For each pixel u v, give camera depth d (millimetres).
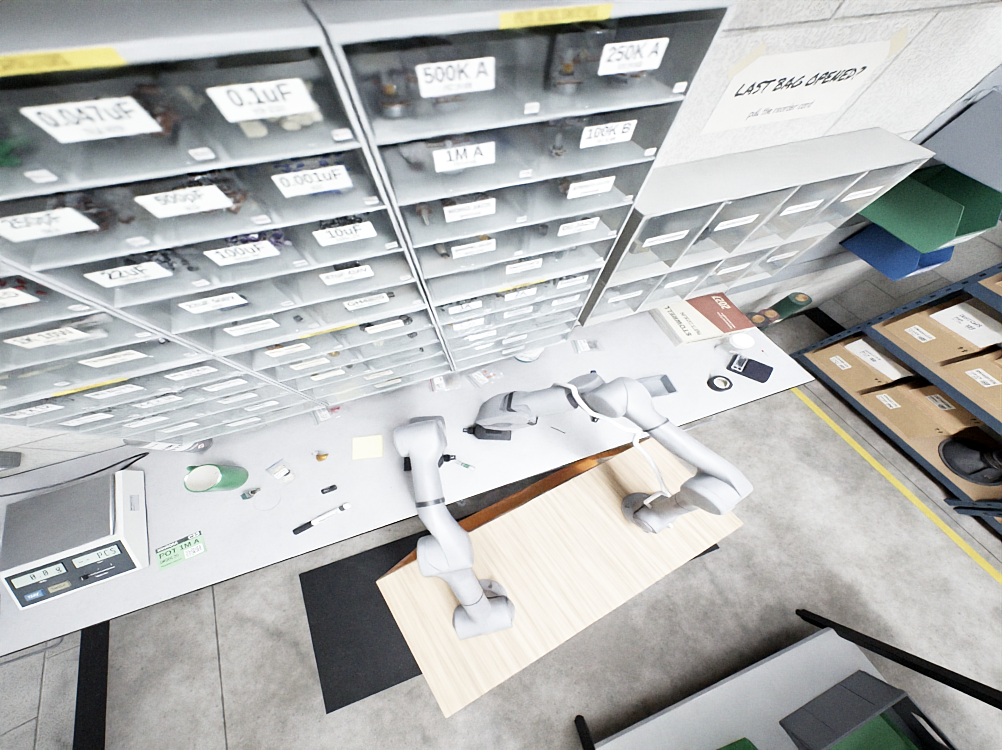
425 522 453
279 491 826
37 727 1064
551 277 538
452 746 1191
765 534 1553
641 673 1298
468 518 1448
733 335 1084
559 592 768
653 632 1363
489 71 243
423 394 965
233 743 1187
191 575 735
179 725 1208
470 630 628
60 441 765
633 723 1228
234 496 818
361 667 1293
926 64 525
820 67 466
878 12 420
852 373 1780
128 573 735
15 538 703
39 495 746
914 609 1415
